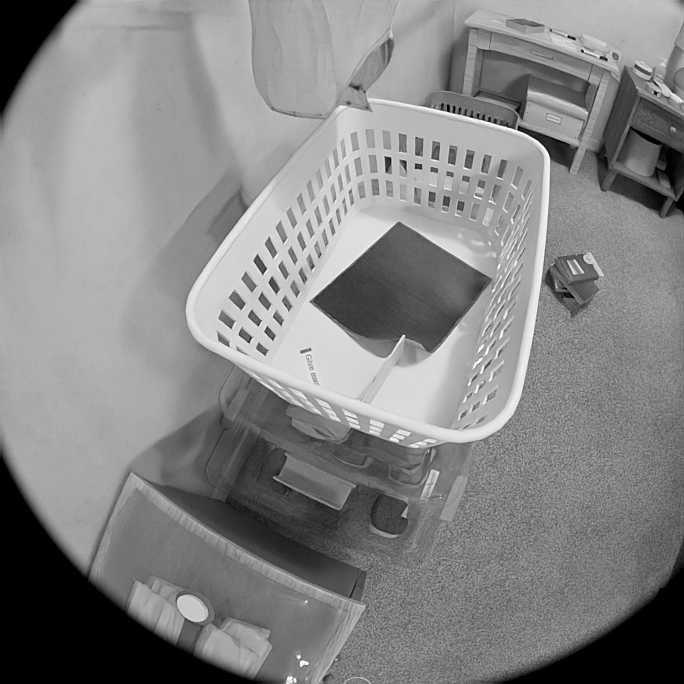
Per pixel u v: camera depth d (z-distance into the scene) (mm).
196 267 598
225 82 492
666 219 1577
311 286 631
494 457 994
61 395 348
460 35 1673
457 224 711
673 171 1485
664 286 1332
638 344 1182
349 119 594
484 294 627
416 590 768
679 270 1384
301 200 886
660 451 939
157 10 301
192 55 402
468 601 736
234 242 417
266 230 473
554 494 912
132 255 445
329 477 497
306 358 562
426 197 692
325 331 589
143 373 523
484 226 689
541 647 594
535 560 794
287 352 568
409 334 584
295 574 469
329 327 593
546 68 1620
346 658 621
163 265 516
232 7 416
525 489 931
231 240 408
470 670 575
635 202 1632
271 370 321
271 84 397
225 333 427
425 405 522
